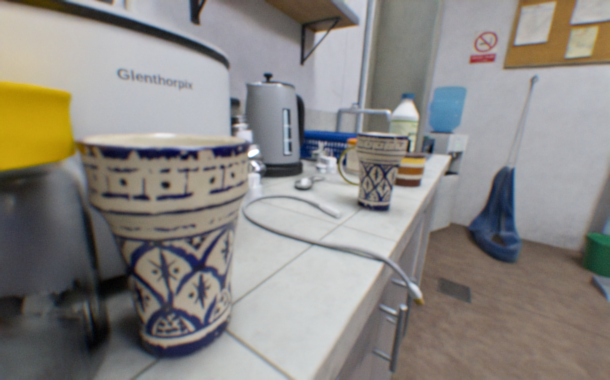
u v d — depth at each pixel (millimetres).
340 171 546
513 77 2165
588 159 2001
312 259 240
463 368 1026
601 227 1994
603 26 1832
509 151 2268
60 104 101
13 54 126
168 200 101
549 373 1025
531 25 2038
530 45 2062
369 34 1390
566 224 2141
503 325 1267
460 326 1245
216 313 141
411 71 1494
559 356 1106
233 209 129
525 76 2121
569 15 1915
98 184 100
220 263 135
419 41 1444
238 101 332
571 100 1996
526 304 1432
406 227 333
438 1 1286
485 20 2201
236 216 139
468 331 1217
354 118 1478
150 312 125
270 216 342
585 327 1283
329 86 1174
